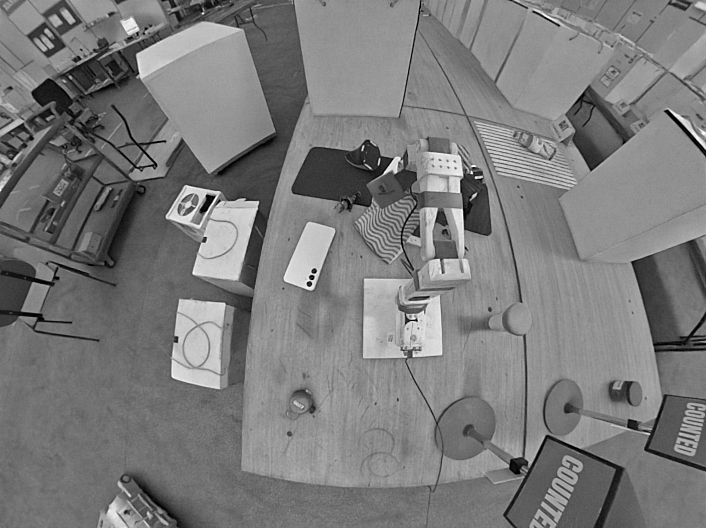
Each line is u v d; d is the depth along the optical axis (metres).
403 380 0.428
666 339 0.974
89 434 0.804
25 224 1.529
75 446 0.752
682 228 0.260
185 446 0.868
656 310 1.078
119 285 1.227
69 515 0.546
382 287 0.488
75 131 0.791
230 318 0.815
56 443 0.731
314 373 0.435
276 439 0.378
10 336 0.989
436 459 0.356
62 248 0.825
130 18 1.983
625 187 0.349
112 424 0.858
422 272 0.263
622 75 0.852
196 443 0.882
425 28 1.284
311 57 0.515
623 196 0.358
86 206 1.550
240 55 0.903
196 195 1.083
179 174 1.601
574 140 1.868
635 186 0.322
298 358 0.447
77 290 1.201
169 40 0.928
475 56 1.060
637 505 0.070
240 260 0.849
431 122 0.723
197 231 1.136
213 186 1.523
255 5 4.767
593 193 0.454
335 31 0.440
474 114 0.763
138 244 1.353
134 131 1.993
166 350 1.078
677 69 0.737
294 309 0.486
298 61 2.351
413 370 0.435
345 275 0.513
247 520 0.723
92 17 1.804
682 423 0.126
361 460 0.362
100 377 0.967
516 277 0.514
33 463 0.630
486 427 0.366
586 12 3.152
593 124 2.106
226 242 0.879
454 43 1.154
